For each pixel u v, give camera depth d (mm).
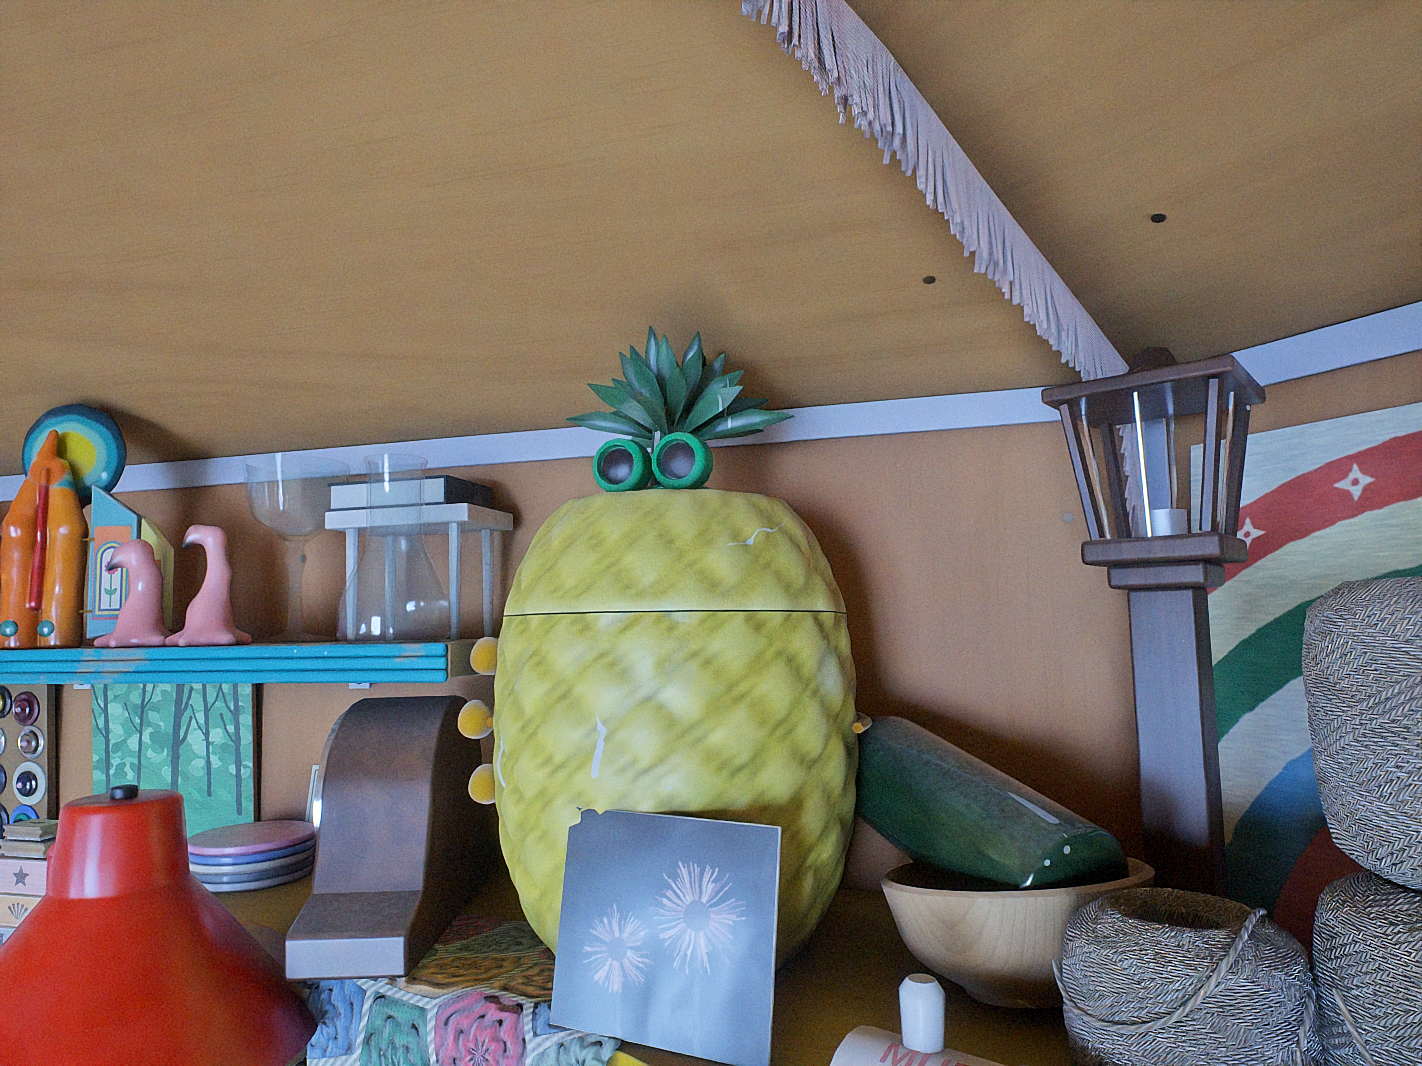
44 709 747
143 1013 382
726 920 359
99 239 483
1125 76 336
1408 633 254
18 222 474
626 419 502
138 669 549
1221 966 272
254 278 507
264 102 390
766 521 437
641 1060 352
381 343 561
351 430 673
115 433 644
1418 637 253
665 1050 359
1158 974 280
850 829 459
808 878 415
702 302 503
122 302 537
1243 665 476
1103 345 494
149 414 669
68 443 633
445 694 664
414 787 484
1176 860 416
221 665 532
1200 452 512
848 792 443
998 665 561
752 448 615
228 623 569
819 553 462
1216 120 346
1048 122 366
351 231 465
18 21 360
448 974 438
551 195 433
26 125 411
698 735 393
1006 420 567
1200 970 275
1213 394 398
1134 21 313
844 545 592
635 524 421
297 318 541
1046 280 442
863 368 555
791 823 406
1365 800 264
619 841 386
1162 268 440
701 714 392
